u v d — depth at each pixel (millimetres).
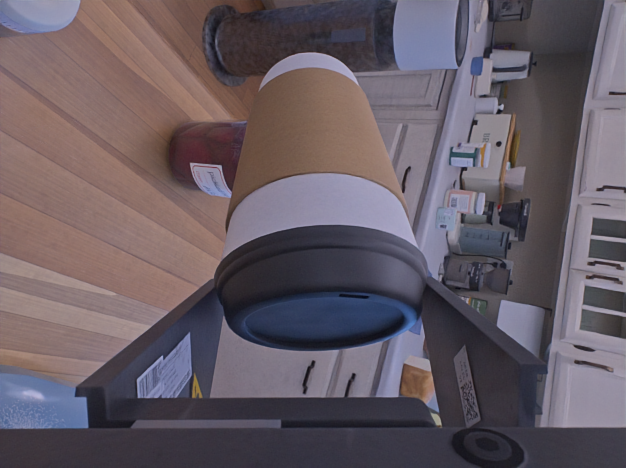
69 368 371
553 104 2207
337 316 123
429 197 1568
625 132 1701
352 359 1458
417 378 1466
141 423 64
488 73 1934
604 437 53
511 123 1961
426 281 125
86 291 374
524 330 1704
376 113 1856
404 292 108
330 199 111
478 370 89
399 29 1308
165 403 70
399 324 128
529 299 1888
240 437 54
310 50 1478
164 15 1462
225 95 1795
